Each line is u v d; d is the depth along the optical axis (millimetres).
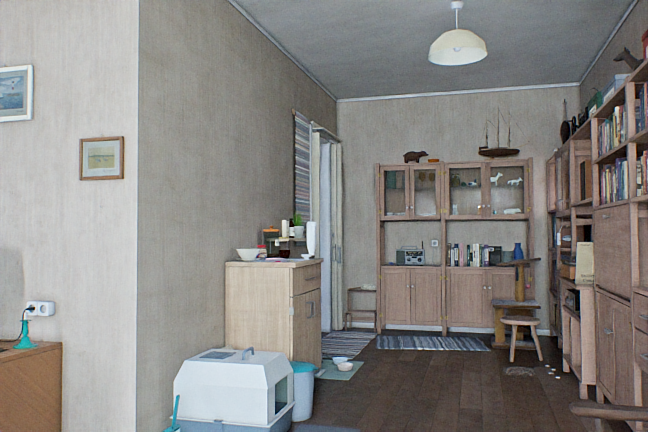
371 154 6147
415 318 5638
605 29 4156
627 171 2627
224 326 3432
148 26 2677
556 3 3683
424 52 4664
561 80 5536
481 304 5474
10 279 2746
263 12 3810
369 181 6143
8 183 2768
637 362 2509
